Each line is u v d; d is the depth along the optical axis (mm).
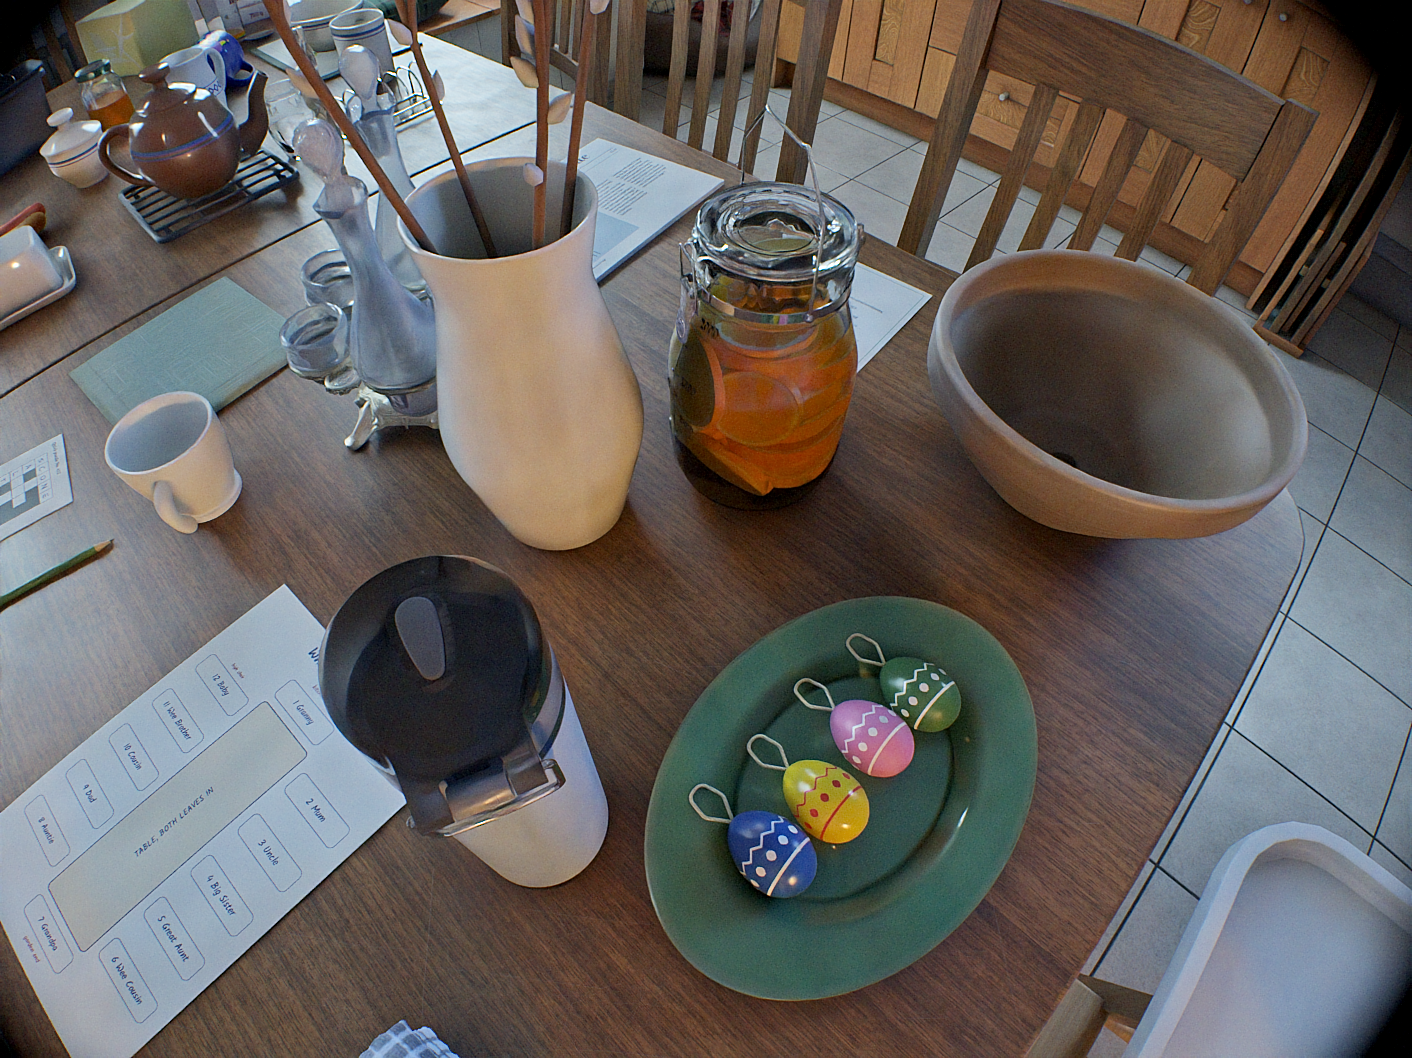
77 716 489
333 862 438
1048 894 428
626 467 507
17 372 706
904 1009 394
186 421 584
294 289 769
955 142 924
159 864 432
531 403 431
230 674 509
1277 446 496
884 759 438
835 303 449
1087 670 514
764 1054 383
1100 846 444
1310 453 1663
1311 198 1681
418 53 359
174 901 420
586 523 534
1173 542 578
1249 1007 391
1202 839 1157
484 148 941
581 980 404
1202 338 574
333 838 446
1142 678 510
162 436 581
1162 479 581
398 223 375
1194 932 410
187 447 598
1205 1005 394
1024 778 450
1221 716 492
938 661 500
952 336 574
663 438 640
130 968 395
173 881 426
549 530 529
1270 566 564
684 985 403
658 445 636
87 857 431
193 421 585
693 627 534
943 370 514
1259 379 532
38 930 402
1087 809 457
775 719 489
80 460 631
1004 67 841
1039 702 500
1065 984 399
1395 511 1562
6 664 511
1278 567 564
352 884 432
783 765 471
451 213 420
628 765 476
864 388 676
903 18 2194
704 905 411
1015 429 636
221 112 819
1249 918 422
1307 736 1254
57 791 455
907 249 1052
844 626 513
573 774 320
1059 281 609
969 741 472
